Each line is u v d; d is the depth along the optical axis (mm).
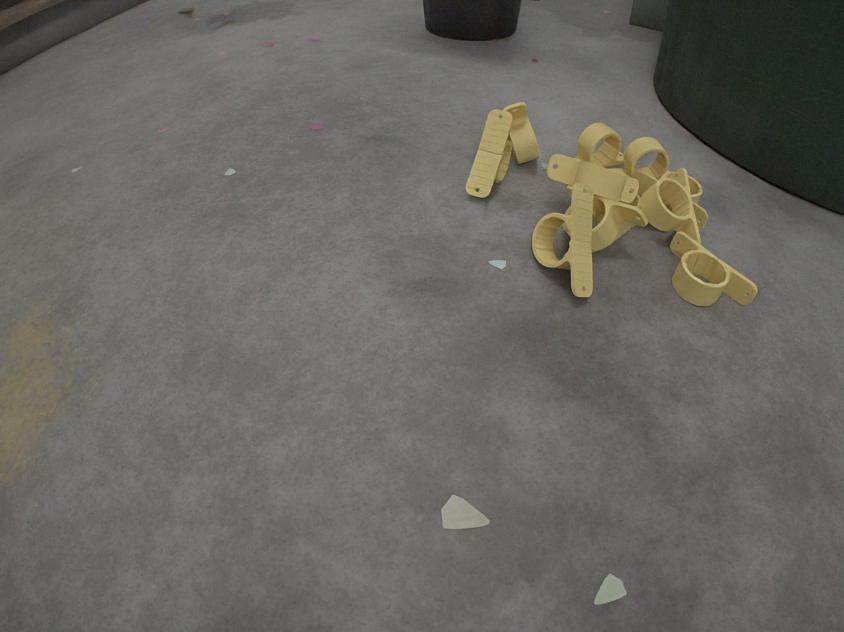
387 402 254
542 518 211
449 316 292
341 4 782
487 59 571
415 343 280
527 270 317
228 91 531
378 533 209
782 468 218
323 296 305
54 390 257
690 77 421
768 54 326
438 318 291
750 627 168
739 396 249
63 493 215
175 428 243
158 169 419
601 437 237
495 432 242
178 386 261
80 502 212
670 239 338
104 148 459
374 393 258
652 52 619
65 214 381
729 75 371
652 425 240
